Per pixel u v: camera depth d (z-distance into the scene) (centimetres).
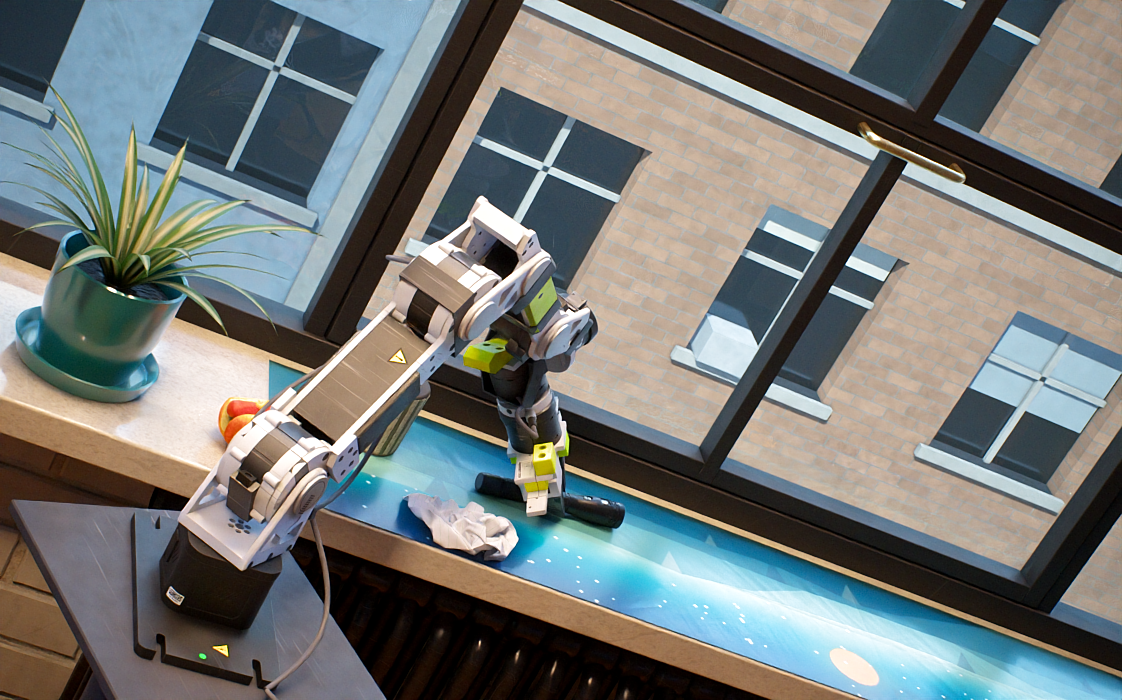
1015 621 256.3
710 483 241.8
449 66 213.9
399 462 217.5
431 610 222.1
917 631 242.5
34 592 229.1
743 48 216.9
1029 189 228.6
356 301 224.9
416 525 207.4
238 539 174.5
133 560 179.3
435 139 217.0
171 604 174.4
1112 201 231.3
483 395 232.4
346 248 222.4
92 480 222.1
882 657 231.9
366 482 210.3
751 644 219.5
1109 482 248.3
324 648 182.3
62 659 233.6
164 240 202.3
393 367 179.8
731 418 238.1
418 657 222.4
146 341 198.4
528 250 185.0
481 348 209.4
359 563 218.5
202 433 203.3
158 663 168.9
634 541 227.7
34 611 229.3
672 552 229.8
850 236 228.3
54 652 233.2
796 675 218.6
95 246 188.4
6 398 191.9
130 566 179.1
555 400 216.5
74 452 195.3
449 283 180.2
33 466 221.5
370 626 227.8
